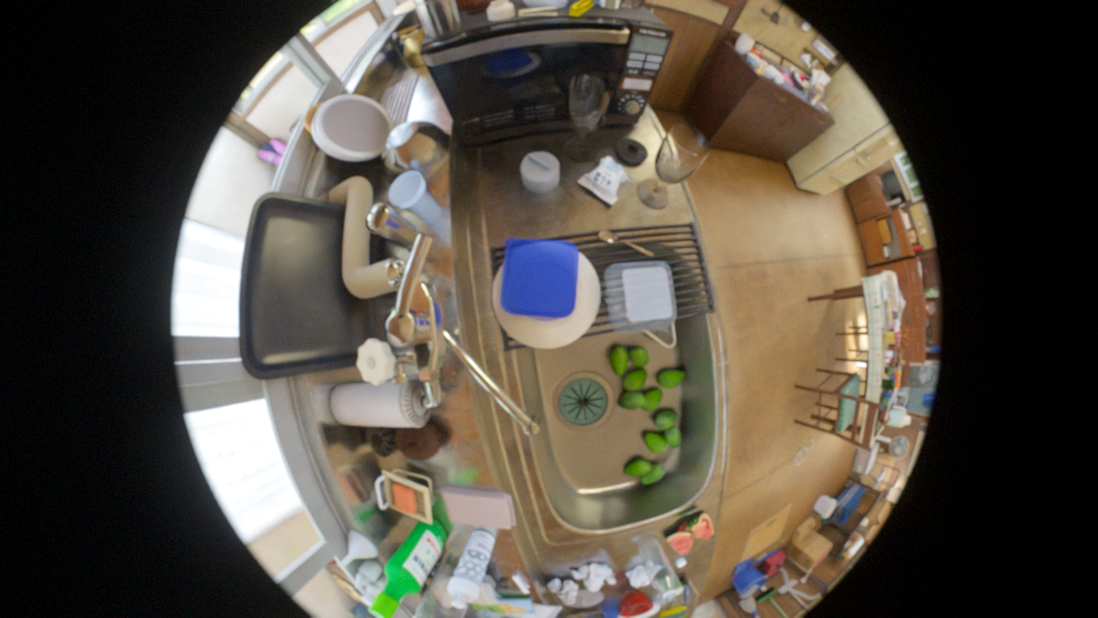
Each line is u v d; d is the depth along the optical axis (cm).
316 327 29.6
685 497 52.1
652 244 53.5
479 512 36.4
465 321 44.9
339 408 30.7
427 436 35.7
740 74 70.1
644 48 27.6
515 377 51.4
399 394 31.7
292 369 22.9
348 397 31.4
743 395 132.9
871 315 69.0
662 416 64.3
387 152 34.8
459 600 19.3
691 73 100.4
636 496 60.7
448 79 30.7
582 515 55.6
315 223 30.0
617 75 36.0
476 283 52.1
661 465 64.5
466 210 53.0
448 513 37.3
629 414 68.9
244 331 15.5
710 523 45.7
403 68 45.7
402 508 32.6
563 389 70.2
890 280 59.5
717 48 70.6
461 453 39.1
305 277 28.3
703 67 91.6
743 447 130.5
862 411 128.0
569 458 68.1
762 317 135.8
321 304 31.1
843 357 132.9
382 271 33.4
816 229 140.2
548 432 67.8
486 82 34.4
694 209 52.8
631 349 64.9
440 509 38.3
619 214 53.3
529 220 53.3
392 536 31.8
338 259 35.2
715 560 122.8
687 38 70.1
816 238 139.7
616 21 22.0
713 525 47.8
